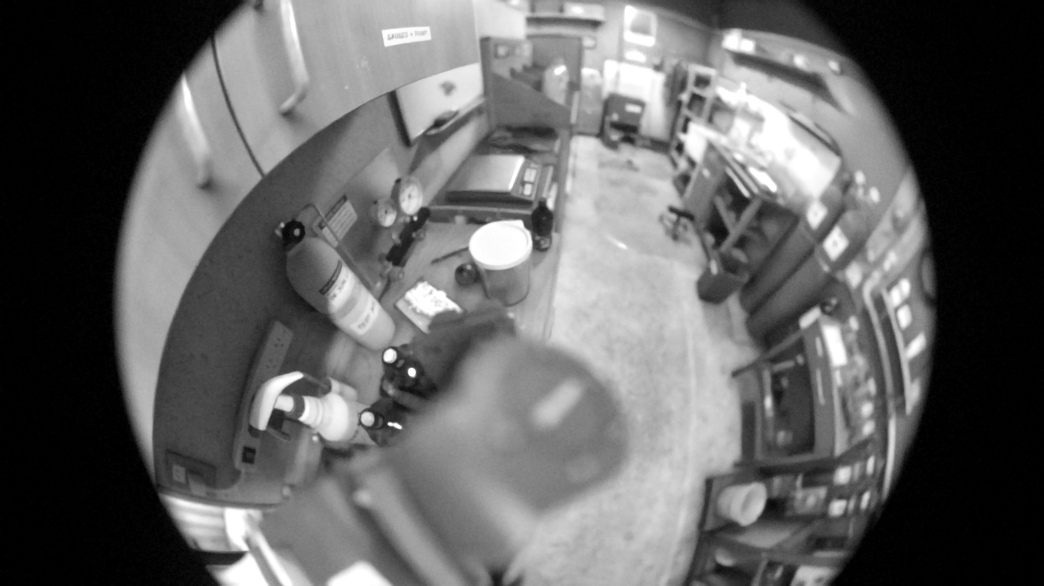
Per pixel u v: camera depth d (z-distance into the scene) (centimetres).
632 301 164.1
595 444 5.8
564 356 8.7
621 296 166.5
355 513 5.3
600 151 292.8
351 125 36.0
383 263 61.6
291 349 33.8
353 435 32.3
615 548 82.1
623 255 186.8
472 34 26.0
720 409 118.3
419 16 13.6
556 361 8.2
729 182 145.6
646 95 260.4
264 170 8.4
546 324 57.4
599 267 180.6
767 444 80.2
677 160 263.8
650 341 147.8
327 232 39.8
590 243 194.0
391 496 5.1
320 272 31.6
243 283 21.4
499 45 79.5
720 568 48.6
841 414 30.2
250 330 23.5
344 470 7.0
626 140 325.1
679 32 141.1
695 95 202.4
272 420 22.8
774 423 85.8
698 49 152.0
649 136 322.6
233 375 18.8
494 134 107.1
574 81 157.2
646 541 81.4
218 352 15.9
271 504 18.3
